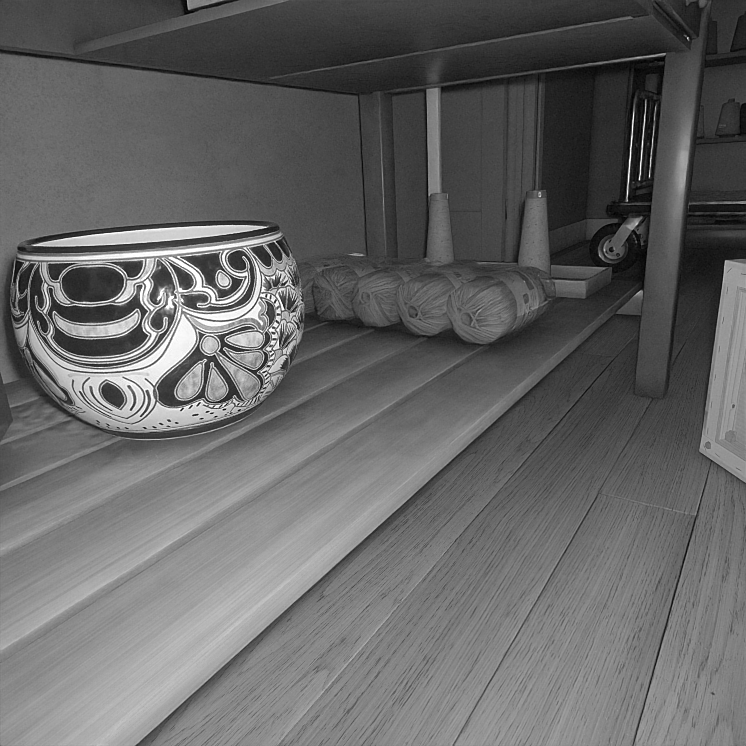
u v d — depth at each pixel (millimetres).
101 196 1041
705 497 842
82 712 274
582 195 3455
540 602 659
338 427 565
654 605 646
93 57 806
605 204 3498
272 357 546
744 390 898
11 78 898
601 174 3463
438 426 556
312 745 507
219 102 1224
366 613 655
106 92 1023
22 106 916
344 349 812
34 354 501
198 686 303
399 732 514
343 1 601
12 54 895
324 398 639
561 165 3071
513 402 639
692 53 997
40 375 514
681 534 764
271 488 462
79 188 1007
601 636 608
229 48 792
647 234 2779
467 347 792
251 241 521
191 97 1166
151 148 1109
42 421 617
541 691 548
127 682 289
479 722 521
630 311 1186
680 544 745
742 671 557
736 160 3066
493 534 783
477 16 690
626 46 926
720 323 891
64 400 519
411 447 517
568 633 614
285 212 1429
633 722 513
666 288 1123
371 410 601
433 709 534
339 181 1583
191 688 299
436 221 1215
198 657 302
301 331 597
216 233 682
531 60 1008
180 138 1158
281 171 1399
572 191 3286
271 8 613
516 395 644
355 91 1284
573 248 3279
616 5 674
